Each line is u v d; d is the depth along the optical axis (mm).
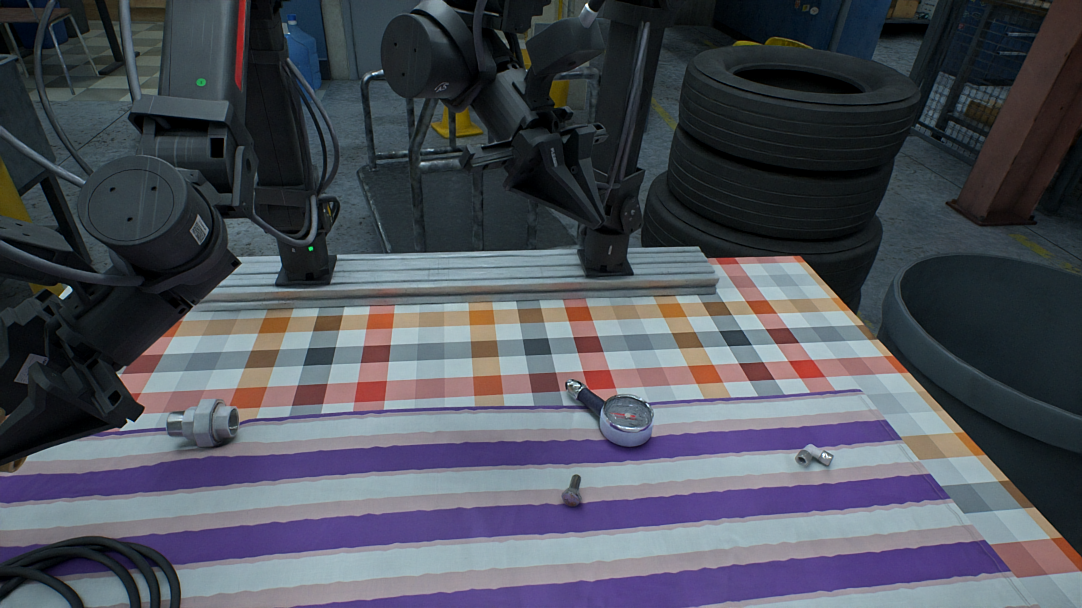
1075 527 1064
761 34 6016
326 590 499
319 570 513
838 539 561
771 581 524
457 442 635
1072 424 938
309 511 559
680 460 629
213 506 558
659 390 716
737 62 1958
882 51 6475
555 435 650
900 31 7504
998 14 3626
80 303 404
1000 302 1396
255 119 661
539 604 498
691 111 1807
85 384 382
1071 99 2876
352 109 4102
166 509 553
